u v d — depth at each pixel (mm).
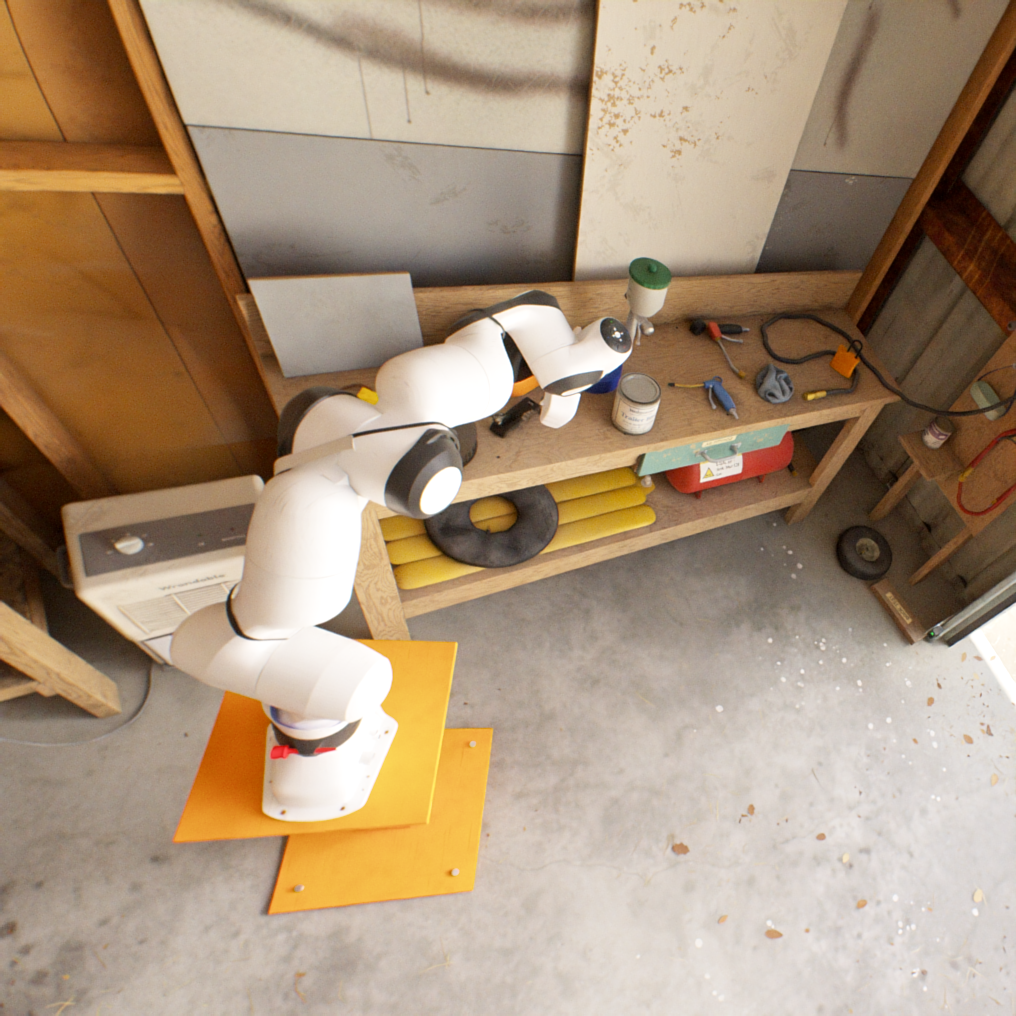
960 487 2488
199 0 1023
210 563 1496
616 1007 1773
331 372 1466
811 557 2835
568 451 1601
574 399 1296
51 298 1344
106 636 1764
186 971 1507
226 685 835
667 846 2024
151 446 1731
